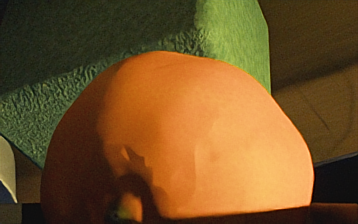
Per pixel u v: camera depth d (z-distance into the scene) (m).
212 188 0.089
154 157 0.090
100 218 0.098
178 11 0.170
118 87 0.097
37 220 0.115
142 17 0.180
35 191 0.423
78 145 0.098
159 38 0.169
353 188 1.661
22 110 0.204
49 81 0.191
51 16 0.215
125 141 0.092
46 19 0.216
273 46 0.261
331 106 0.293
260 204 0.092
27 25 0.222
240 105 0.095
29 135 0.218
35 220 0.113
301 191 0.099
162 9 0.176
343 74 0.272
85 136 0.097
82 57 0.187
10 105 0.203
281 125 0.099
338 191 1.686
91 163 0.096
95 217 0.098
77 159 0.098
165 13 0.174
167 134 0.090
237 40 0.186
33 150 0.228
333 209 0.100
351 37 0.251
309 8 0.240
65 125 0.104
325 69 0.270
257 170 0.091
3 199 0.399
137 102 0.094
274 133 0.096
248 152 0.091
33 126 0.212
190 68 0.099
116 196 0.095
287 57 0.266
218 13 0.169
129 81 0.097
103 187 0.096
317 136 0.317
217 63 0.103
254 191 0.091
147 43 0.171
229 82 0.098
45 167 0.110
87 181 0.097
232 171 0.090
